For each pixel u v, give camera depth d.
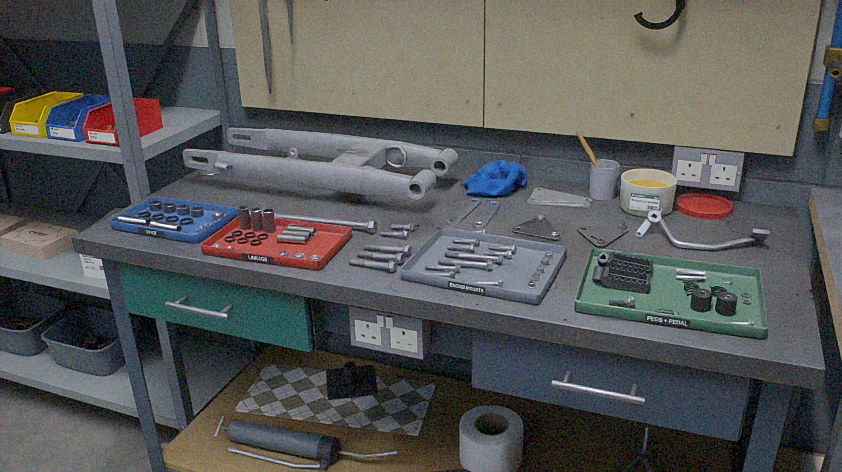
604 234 1.479
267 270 1.384
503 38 1.663
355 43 1.801
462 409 1.990
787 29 1.444
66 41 2.179
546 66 1.653
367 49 1.796
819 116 1.480
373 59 1.801
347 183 1.622
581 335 1.185
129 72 2.139
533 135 1.768
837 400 1.758
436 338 1.374
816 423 1.802
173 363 1.976
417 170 1.859
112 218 1.627
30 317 2.583
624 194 1.579
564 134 1.703
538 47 1.642
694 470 1.755
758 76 1.500
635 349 1.159
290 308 1.416
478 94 1.740
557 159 1.771
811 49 1.443
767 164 1.597
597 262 1.376
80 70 2.205
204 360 2.349
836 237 1.341
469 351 1.359
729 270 1.316
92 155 1.775
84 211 2.451
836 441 1.138
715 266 1.322
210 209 1.637
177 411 2.055
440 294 1.288
